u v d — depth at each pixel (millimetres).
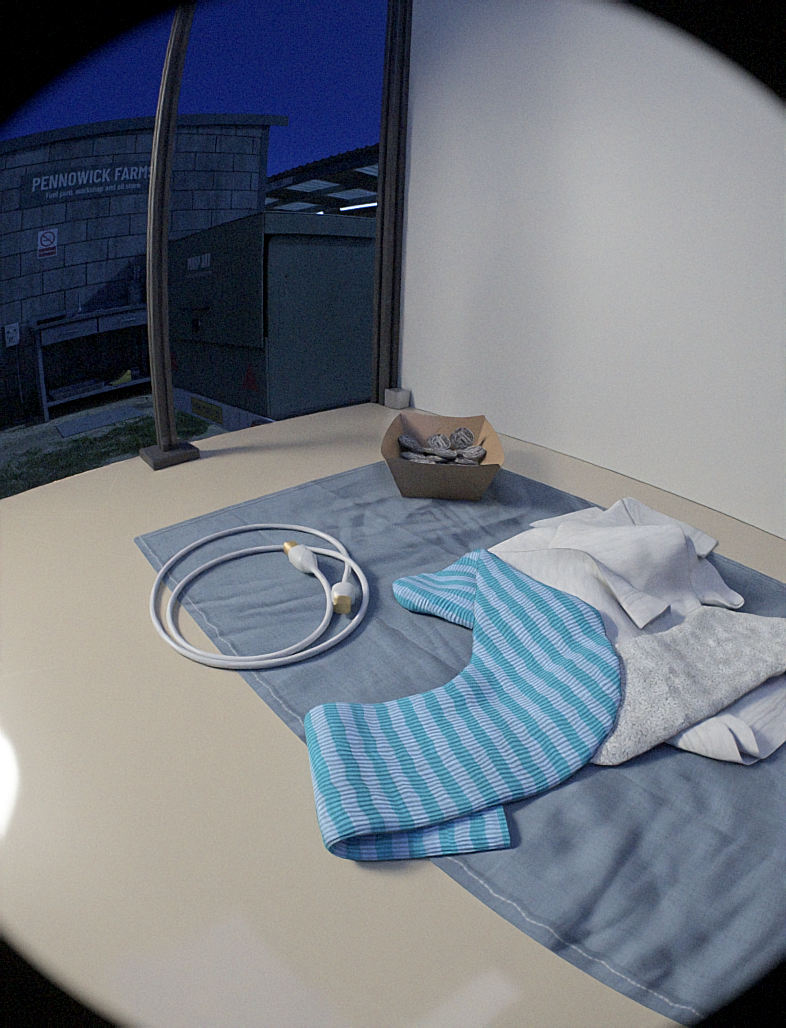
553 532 376
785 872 137
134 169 3429
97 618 295
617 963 121
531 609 290
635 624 298
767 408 411
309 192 8326
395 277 709
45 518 418
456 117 536
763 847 153
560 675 251
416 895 158
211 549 381
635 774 206
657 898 145
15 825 150
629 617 303
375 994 118
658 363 488
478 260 610
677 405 488
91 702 230
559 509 468
